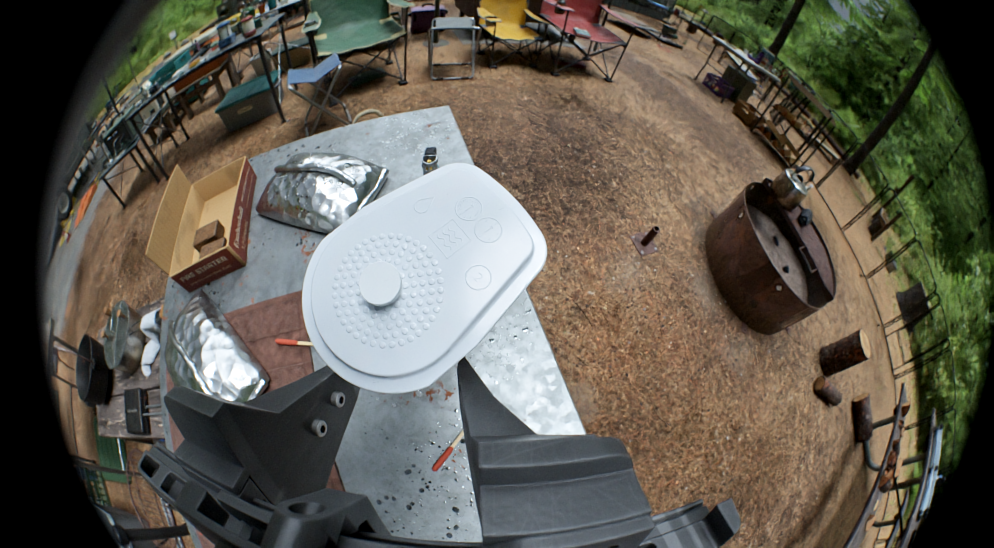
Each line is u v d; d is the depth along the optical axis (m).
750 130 2.572
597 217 1.398
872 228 2.651
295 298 0.262
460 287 0.095
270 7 1.150
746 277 1.147
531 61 2.103
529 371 0.274
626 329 1.150
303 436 0.071
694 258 1.390
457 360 0.093
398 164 0.370
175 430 0.151
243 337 0.229
